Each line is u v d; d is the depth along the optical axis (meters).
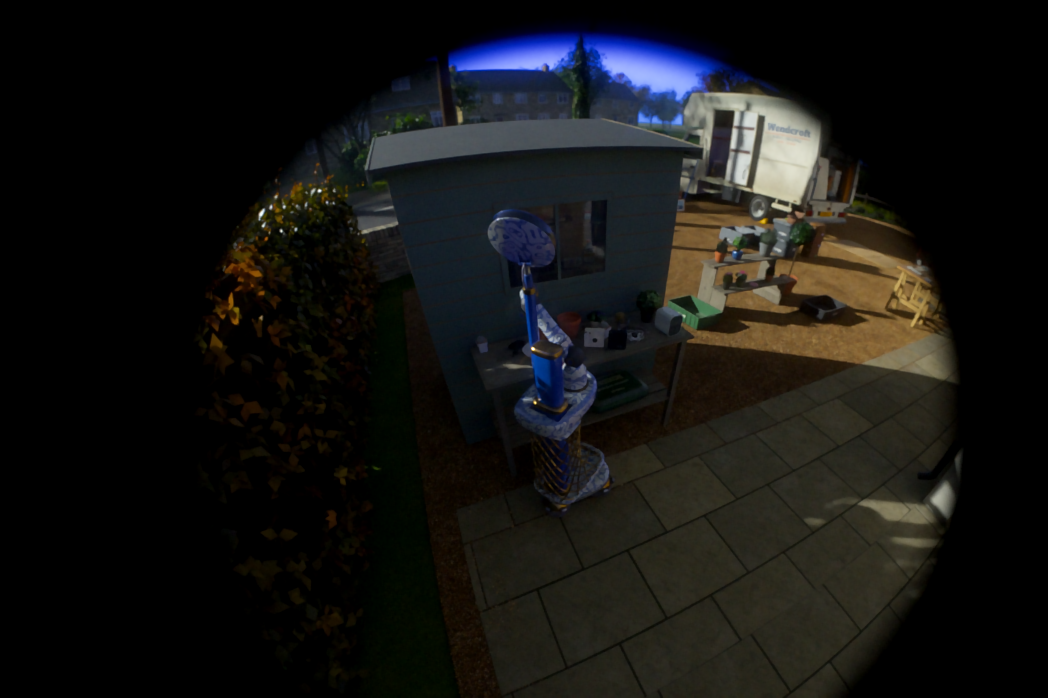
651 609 1.872
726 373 3.519
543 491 2.153
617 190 2.006
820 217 7.870
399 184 1.556
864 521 2.193
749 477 2.527
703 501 2.387
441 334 2.159
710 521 2.271
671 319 2.249
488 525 2.289
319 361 1.844
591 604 1.903
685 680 1.597
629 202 2.085
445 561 2.109
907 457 2.596
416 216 1.683
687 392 3.297
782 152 7.318
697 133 9.627
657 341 2.301
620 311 2.604
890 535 2.091
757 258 4.459
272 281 1.712
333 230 3.404
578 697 1.561
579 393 1.798
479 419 2.720
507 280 2.101
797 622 1.758
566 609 1.885
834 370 3.557
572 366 1.727
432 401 3.280
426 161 1.473
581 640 1.762
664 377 3.489
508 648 1.736
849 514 2.244
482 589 1.975
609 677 1.625
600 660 1.686
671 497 2.419
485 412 2.700
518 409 1.729
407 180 1.559
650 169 1.992
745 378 3.457
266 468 1.370
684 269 5.842
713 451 2.729
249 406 1.238
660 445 2.791
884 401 3.146
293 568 1.182
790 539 2.140
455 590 1.968
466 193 1.709
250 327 1.493
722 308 4.347
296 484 1.592
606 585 1.981
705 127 9.104
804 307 4.533
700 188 10.544
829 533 2.150
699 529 2.230
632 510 2.352
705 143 9.360
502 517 2.332
